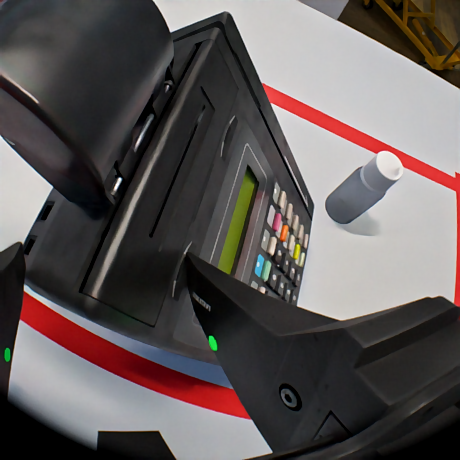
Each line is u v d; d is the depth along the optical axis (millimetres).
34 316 174
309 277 268
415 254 310
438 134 455
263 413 61
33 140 76
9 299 68
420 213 350
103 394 152
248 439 153
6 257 76
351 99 443
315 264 278
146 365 180
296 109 400
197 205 122
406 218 340
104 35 88
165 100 122
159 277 96
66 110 73
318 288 262
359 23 2307
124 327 77
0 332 57
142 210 95
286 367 58
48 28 78
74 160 76
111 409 145
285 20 517
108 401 149
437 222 347
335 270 278
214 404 171
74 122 74
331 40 520
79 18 85
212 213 130
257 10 511
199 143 130
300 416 50
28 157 94
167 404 162
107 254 81
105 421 136
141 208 95
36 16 78
